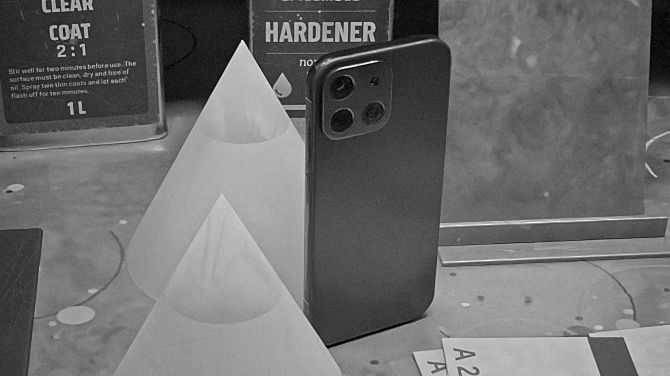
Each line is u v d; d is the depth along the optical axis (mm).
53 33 740
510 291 652
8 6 726
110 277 655
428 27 961
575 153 703
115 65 758
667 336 617
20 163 760
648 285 660
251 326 492
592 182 707
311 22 763
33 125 766
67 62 751
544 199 706
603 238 693
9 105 756
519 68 689
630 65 696
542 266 674
